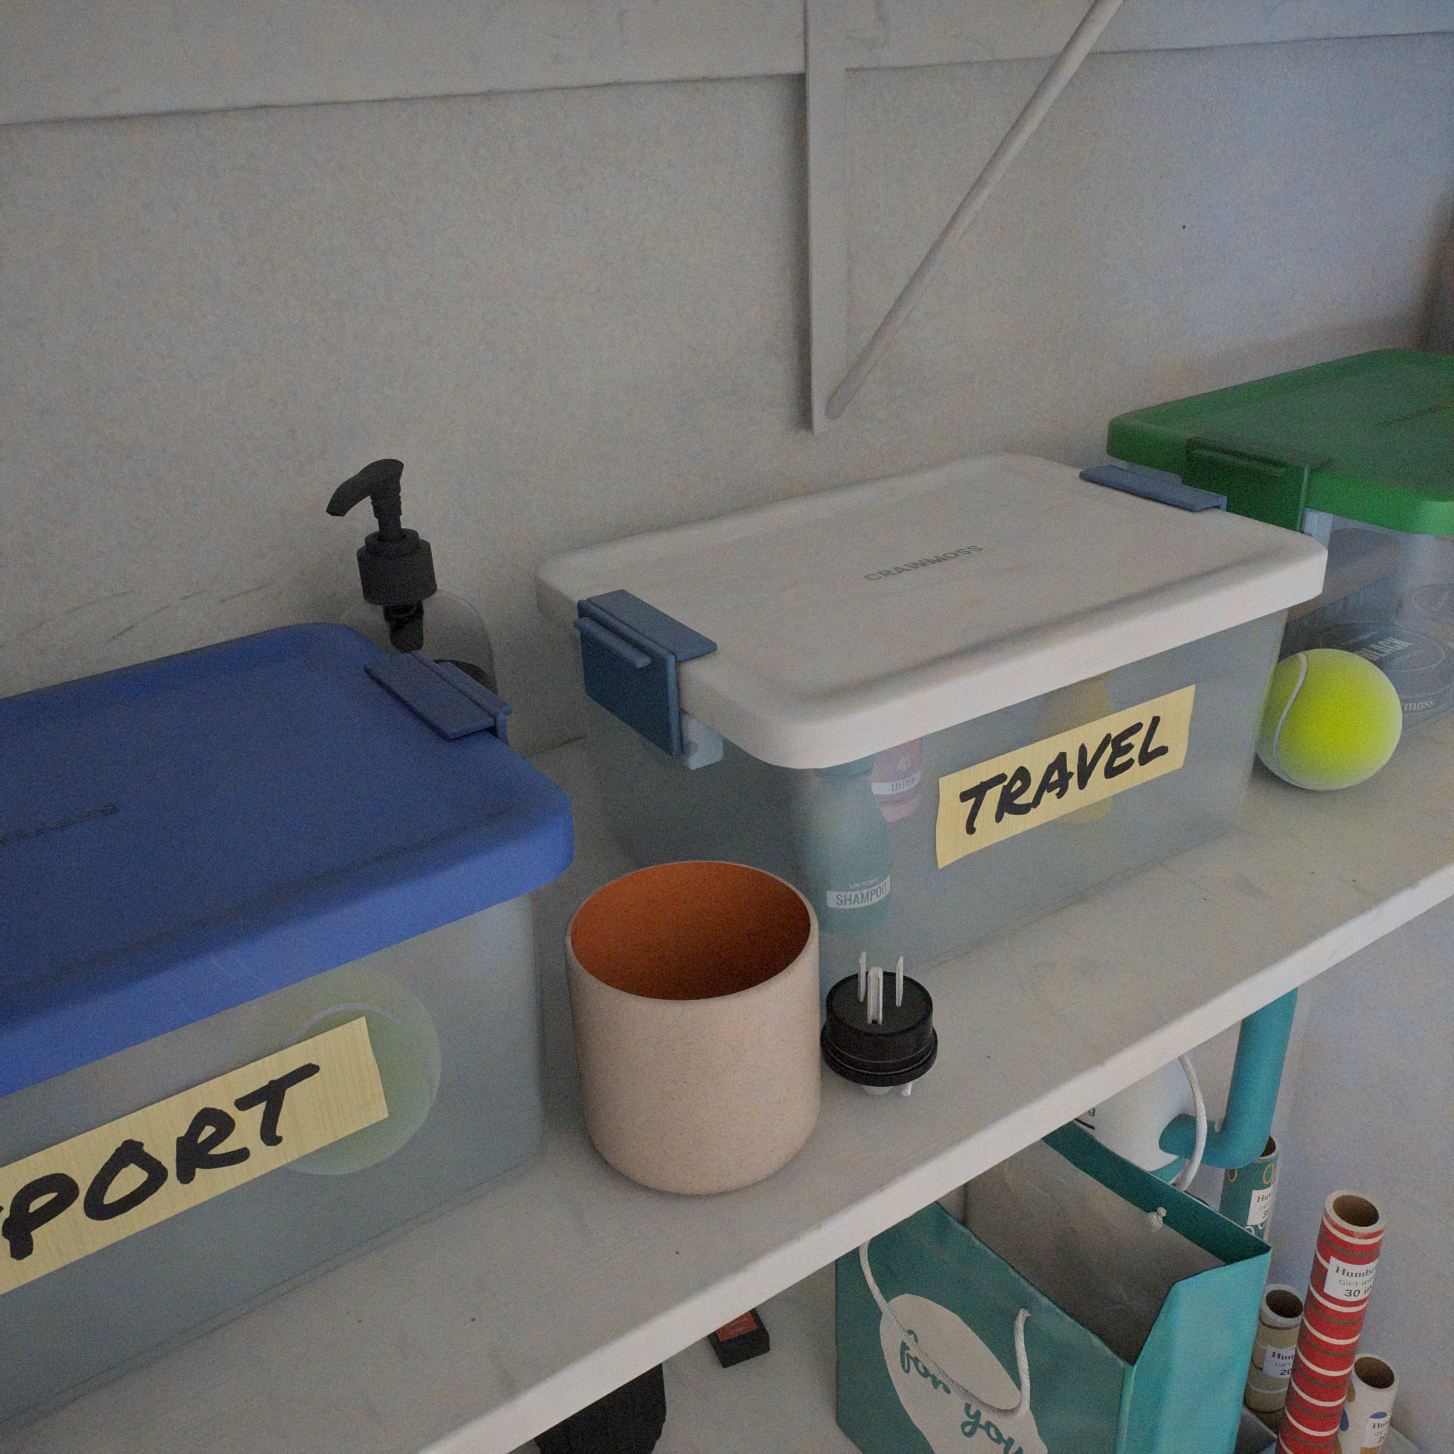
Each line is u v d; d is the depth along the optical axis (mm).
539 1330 396
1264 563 546
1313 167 907
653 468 703
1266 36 813
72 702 480
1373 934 571
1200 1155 658
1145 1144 954
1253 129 863
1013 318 805
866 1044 455
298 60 527
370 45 539
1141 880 590
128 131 521
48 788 428
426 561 567
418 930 371
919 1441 737
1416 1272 1315
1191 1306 621
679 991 492
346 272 584
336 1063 385
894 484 662
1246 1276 626
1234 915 564
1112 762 545
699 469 719
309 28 525
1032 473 677
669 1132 421
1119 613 506
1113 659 503
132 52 496
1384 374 835
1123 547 581
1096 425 877
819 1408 821
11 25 473
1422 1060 1241
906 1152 453
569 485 680
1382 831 617
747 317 703
